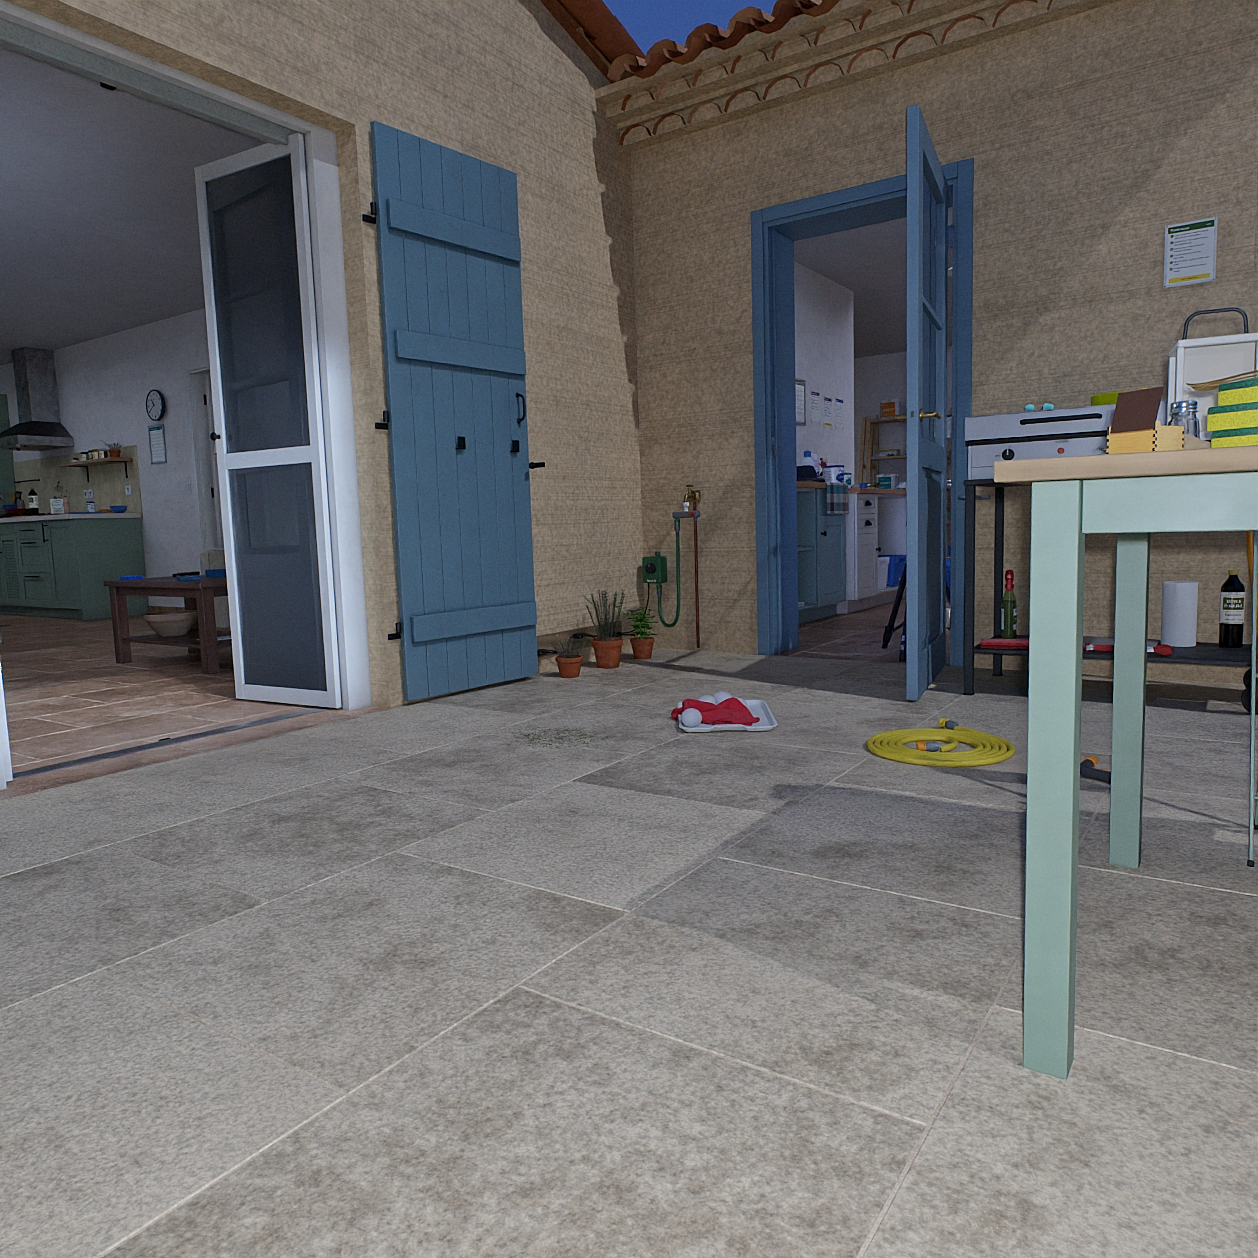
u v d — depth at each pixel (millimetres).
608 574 4720
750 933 1523
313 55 3173
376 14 3387
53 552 8014
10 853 2033
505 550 3931
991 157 3789
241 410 3621
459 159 3648
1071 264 3666
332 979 1412
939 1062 1149
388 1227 906
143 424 8027
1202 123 3377
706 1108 1073
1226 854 1799
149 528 8154
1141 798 1745
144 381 7945
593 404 4564
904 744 2738
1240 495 954
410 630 3565
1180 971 1353
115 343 8144
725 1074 1138
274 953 1506
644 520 4946
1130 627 1705
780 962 1420
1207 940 1447
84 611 7827
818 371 6962
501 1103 1095
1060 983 1096
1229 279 3381
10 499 9339
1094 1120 1030
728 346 4555
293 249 3387
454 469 3697
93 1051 1235
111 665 5017
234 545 3730
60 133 4115
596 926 1568
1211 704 3148
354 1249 880
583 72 4406
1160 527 998
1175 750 2573
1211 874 1704
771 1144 1008
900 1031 1220
